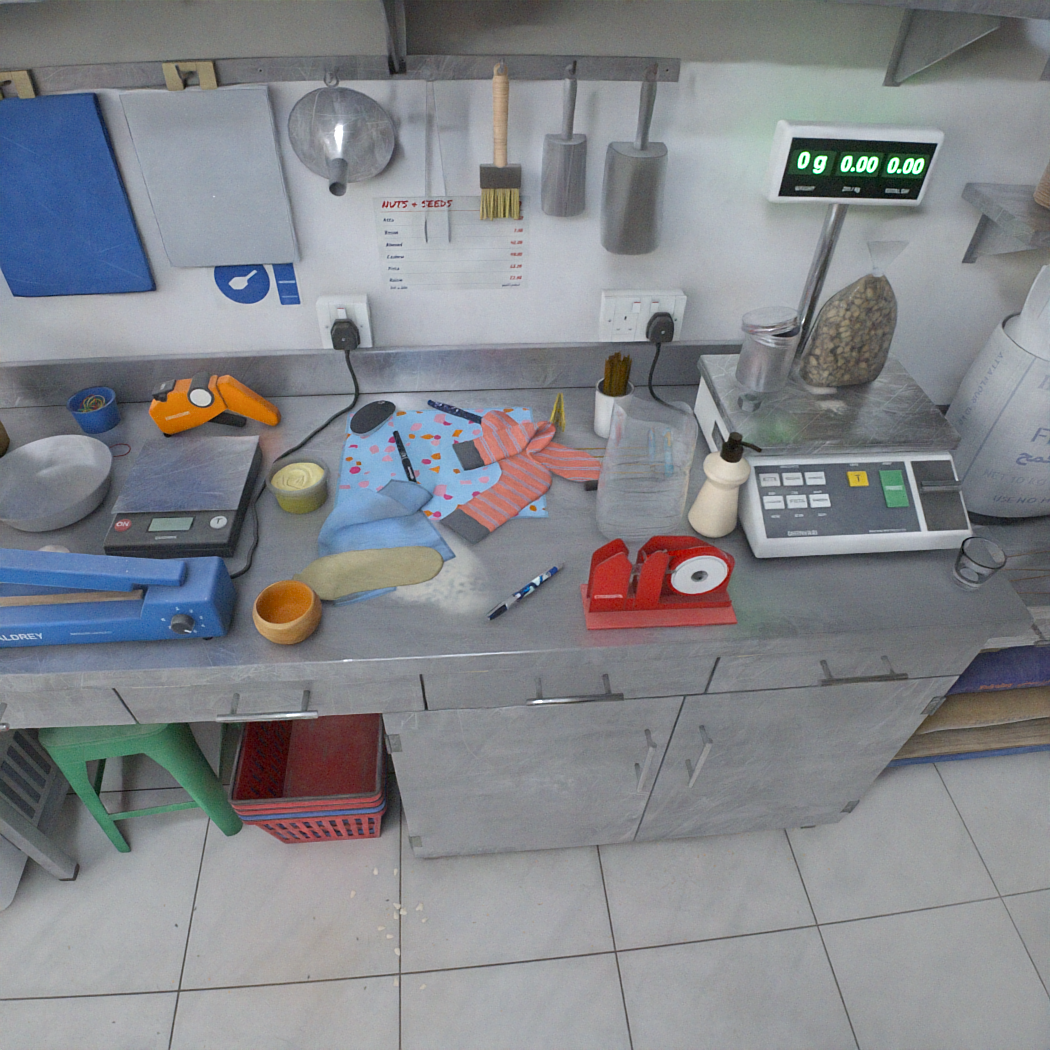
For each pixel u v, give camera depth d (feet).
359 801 4.586
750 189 3.794
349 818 4.758
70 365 4.108
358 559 3.418
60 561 2.841
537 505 3.754
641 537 3.611
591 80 3.360
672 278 4.133
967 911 5.034
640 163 3.475
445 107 3.395
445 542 3.546
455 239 3.863
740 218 3.905
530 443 3.987
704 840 5.401
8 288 3.817
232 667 3.017
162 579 2.899
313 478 3.675
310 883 5.107
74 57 3.085
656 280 4.135
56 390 4.217
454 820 4.530
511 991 4.654
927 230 4.025
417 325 4.217
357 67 3.228
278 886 5.083
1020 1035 4.463
